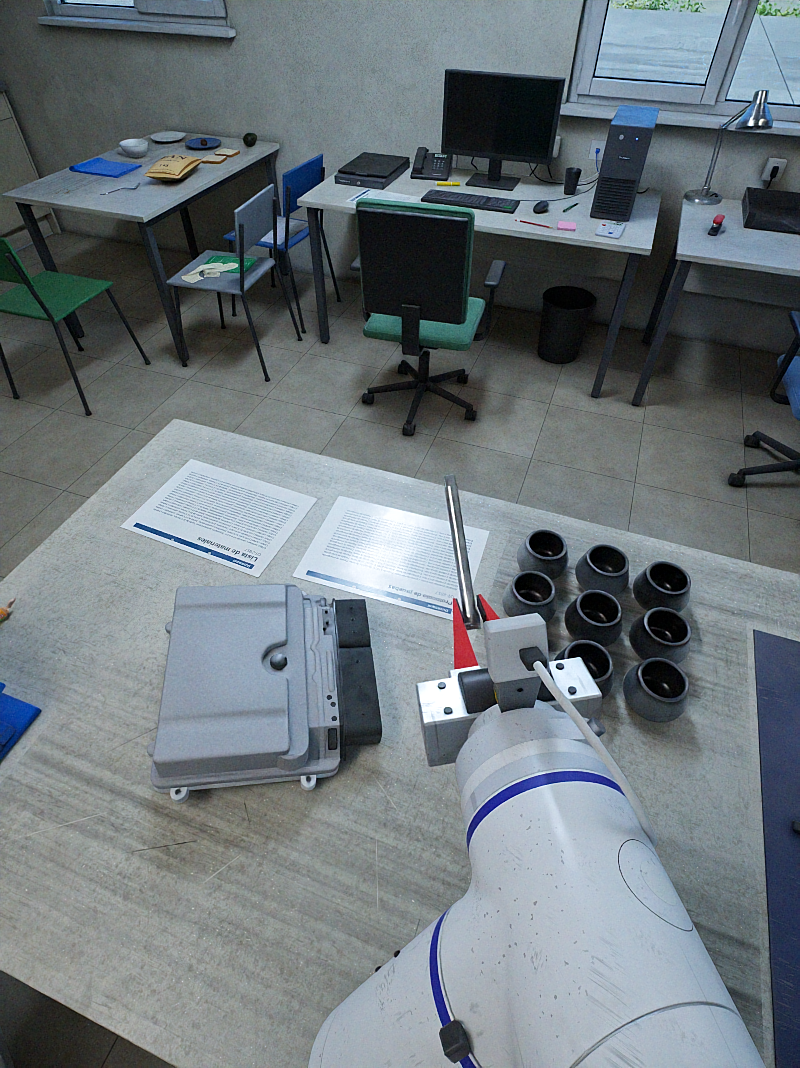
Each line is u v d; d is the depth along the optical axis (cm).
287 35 298.0
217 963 62.5
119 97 350.6
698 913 65.9
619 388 297.3
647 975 23.5
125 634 90.6
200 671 75.6
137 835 71.1
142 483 114.2
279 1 289.1
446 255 207.0
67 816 72.5
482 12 265.2
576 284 333.6
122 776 75.9
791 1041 58.3
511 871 29.0
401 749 78.5
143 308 353.0
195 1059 57.3
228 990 61.0
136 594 95.8
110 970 62.1
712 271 291.8
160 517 107.7
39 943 63.7
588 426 275.4
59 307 258.5
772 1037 58.7
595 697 40.2
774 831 71.5
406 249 209.2
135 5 317.2
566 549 95.1
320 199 270.8
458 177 293.8
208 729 70.6
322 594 96.1
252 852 69.9
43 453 259.7
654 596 90.5
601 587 92.9
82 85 353.4
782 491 245.5
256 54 308.9
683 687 80.3
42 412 280.6
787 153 262.3
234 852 69.9
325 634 84.2
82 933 64.3
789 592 96.9
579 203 269.1
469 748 36.7
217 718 72.0
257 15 296.5
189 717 71.4
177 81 332.5
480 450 262.9
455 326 245.9
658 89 264.5
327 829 71.7
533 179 292.4
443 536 104.9
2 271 237.4
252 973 62.0
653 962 23.9
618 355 319.2
